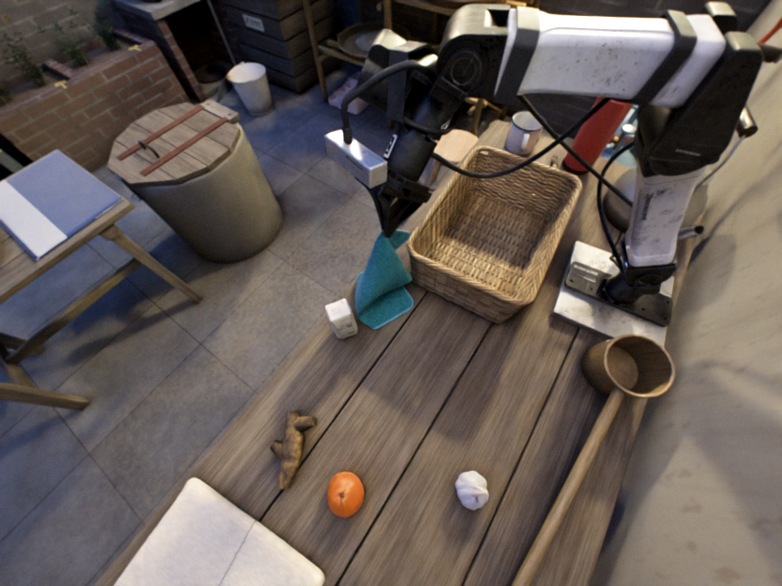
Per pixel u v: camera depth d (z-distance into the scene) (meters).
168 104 2.308
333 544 0.459
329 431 0.535
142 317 1.574
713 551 0.329
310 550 0.457
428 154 0.386
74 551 1.118
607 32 0.269
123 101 2.084
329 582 0.438
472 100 1.780
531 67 0.292
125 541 1.128
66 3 1.970
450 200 0.675
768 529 0.296
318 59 2.147
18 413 1.363
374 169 0.320
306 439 0.530
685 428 0.458
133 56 2.010
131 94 2.100
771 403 0.361
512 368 0.576
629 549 0.429
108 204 1.066
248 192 1.469
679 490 0.409
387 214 0.432
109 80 1.974
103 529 1.147
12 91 1.907
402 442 0.522
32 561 1.107
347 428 0.536
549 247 0.566
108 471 1.241
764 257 0.504
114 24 2.197
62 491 1.212
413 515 0.473
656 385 0.482
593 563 0.438
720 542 0.328
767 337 0.416
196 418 1.328
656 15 1.485
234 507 0.475
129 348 1.495
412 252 0.553
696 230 0.570
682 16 0.267
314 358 0.599
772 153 0.648
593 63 0.282
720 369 0.460
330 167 2.070
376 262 0.522
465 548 0.452
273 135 2.260
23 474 1.245
